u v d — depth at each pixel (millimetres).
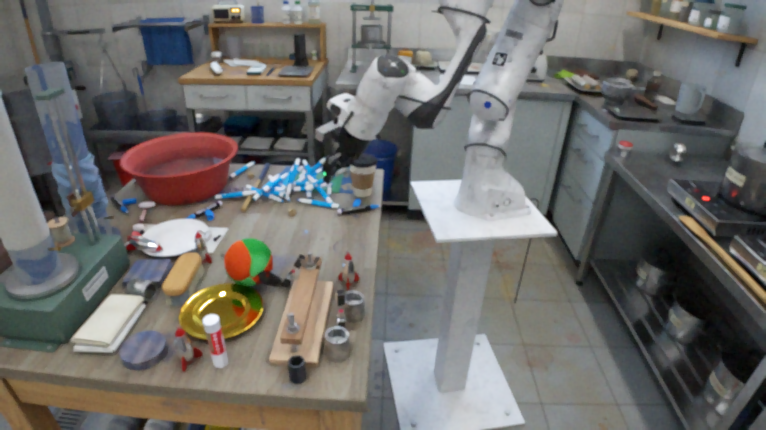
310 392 713
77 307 802
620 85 2135
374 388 1675
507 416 1560
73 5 2688
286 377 737
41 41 2810
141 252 1034
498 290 2194
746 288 1086
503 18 2640
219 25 2610
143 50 2829
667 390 1468
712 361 1572
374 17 2428
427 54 2616
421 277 2273
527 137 2406
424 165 2522
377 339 1896
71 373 721
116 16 2720
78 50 2838
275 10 2679
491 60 1049
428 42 2738
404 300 2117
